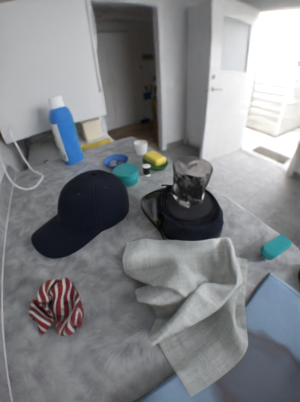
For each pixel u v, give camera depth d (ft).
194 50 6.313
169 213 1.245
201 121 7.877
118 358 0.691
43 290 0.889
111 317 0.863
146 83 12.137
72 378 0.605
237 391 0.475
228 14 4.225
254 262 1.041
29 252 1.236
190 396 0.486
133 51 10.314
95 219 1.233
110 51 9.645
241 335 0.658
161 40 5.901
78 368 0.646
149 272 0.937
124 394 0.556
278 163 7.492
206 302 0.742
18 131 2.165
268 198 5.618
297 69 7.519
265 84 9.090
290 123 10.499
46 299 0.857
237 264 0.960
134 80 11.574
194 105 7.824
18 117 2.069
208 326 0.775
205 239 1.128
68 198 1.186
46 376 0.599
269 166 7.314
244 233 1.241
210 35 4.528
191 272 0.910
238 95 6.514
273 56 7.776
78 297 0.930
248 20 4.612
